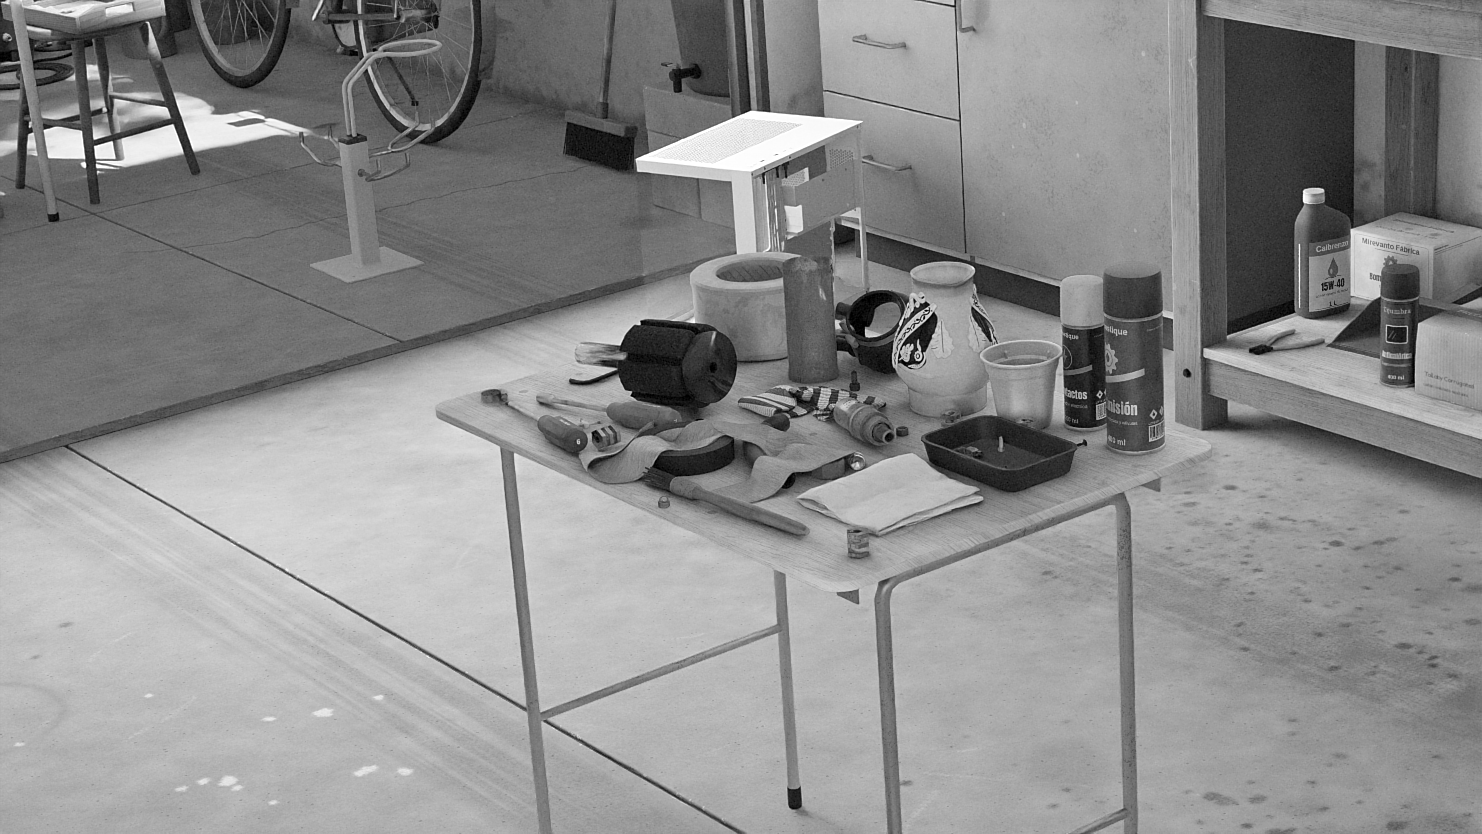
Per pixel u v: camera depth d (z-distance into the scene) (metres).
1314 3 4.703
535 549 4.849
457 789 4.014
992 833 3.785
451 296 6.296
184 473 5.327
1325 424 4.932
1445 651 4.223
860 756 4.027
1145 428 3.111
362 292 6.373
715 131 5.899
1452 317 4.782
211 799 4.037
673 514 3.048
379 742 4.175
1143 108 5.400
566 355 5.844
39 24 7.273
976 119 5.806
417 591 4.709
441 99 8.154
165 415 5.650
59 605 4.756
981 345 3.247
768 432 3.214
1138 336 3.075
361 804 3.990
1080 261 5.659
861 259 6.008
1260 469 4.974
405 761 4.110
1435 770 3.869
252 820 3.966
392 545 4.911
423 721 4.233
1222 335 5.147
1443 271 5.206
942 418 3.213
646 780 4.012
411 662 4.439
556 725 4.194
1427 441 4.750
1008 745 4.028
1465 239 5.228
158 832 3.951
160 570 4.874
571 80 7.844
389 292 6.358
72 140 7.980
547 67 7.928
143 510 5.156
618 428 3.318
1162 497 4.880
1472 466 4.684
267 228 6.946
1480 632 4.278
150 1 7.264
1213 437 5.139
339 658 4.472
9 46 9.041
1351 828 3.732
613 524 4.934
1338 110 5.526
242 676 4.432
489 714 4.241
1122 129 5.462
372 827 3.922
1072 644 4.336
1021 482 3.036
